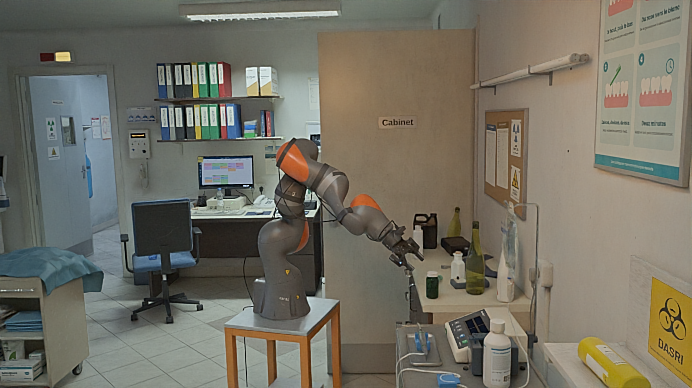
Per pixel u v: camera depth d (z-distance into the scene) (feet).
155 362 11.845
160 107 16.536
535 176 6.701
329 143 10.409
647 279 3.898
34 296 9.926
